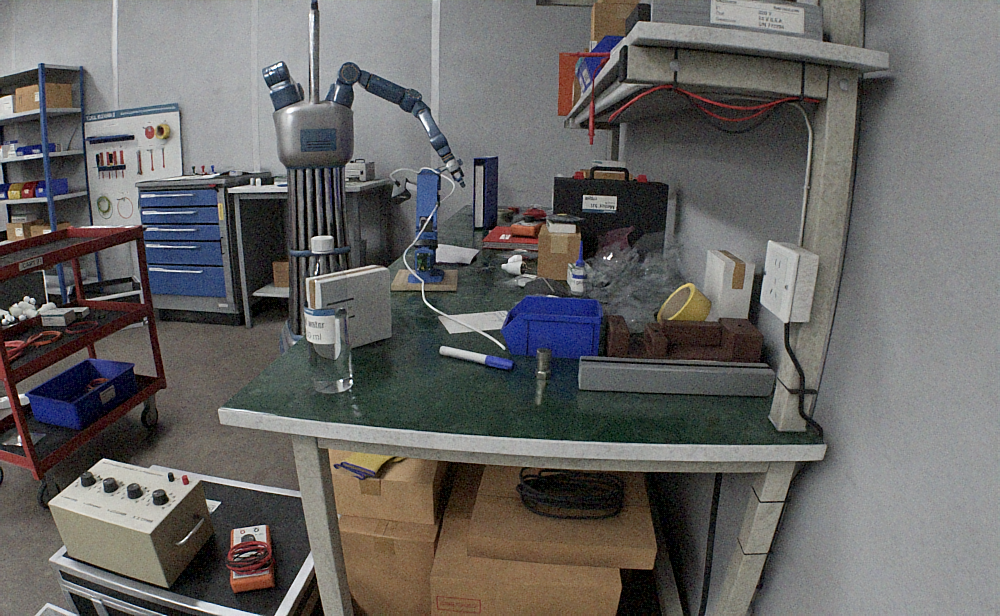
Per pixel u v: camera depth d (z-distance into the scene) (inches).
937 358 18.00
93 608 38.79
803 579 26.78
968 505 15.05
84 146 145.32
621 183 61.59
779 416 26.53
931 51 17.68
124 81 140.13
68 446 61.47
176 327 130.52
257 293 131.71
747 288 36.51
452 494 46.56
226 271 126.46
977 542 14.19
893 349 21.21
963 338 16.48
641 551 36.83
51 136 147.48
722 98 42.31
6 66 142.09
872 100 22.72
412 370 34.05
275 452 78.86
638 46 22.19
